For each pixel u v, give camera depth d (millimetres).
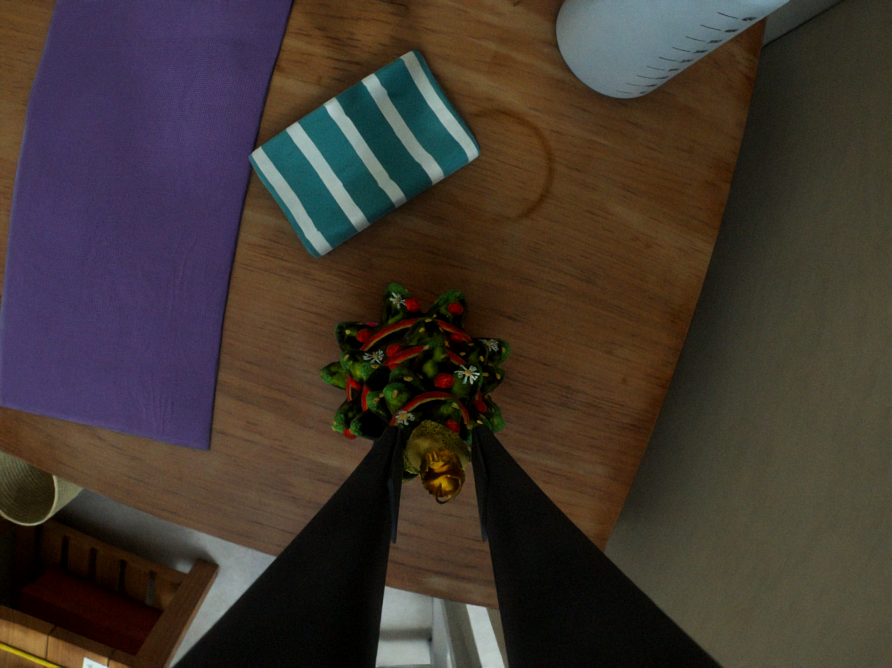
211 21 230
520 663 58
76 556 959
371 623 68
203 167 239
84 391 242
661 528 328
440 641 1067
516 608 65
